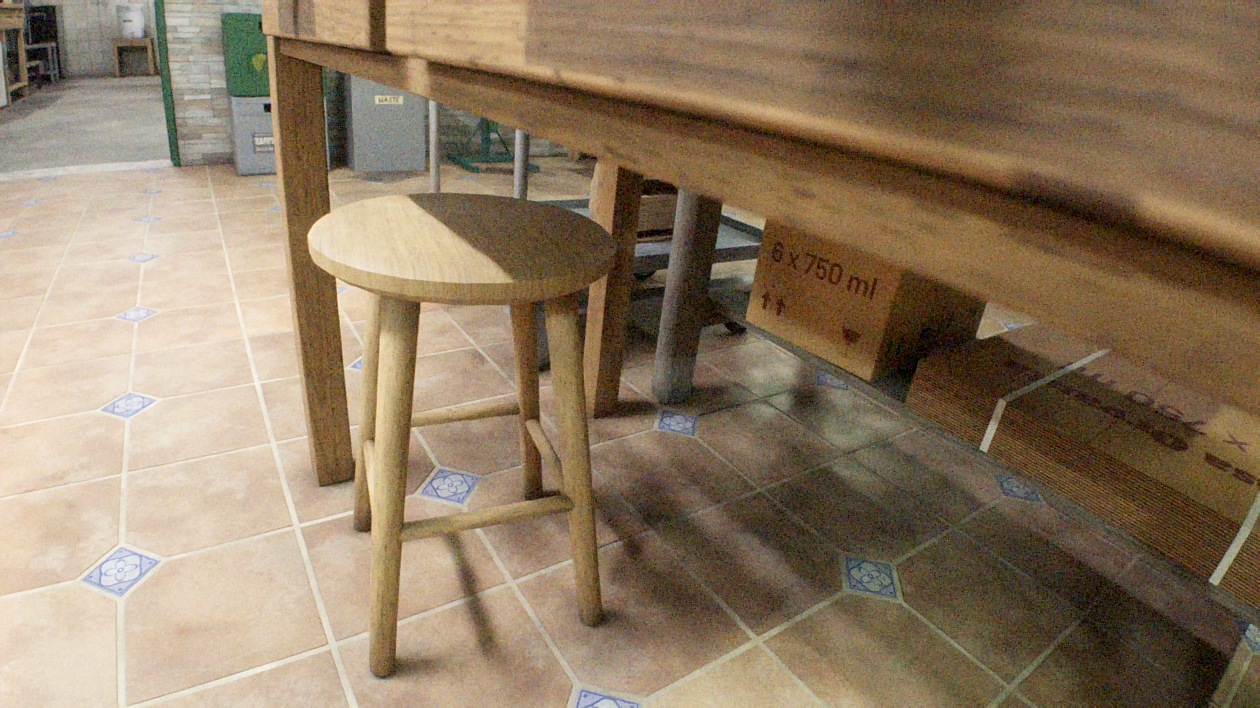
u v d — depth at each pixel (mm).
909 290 917
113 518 832
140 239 1880
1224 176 57
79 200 2227
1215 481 642
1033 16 70
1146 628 827
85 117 4138
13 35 5178
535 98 211
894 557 938
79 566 746
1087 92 67
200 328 1381
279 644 697
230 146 2939
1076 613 852
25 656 615
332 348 875
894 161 110
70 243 1803
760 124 112
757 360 1519
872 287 921
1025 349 944
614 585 839
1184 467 665
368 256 522
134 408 1076
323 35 396
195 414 1083
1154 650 789
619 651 746
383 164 3042
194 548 808
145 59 7676
